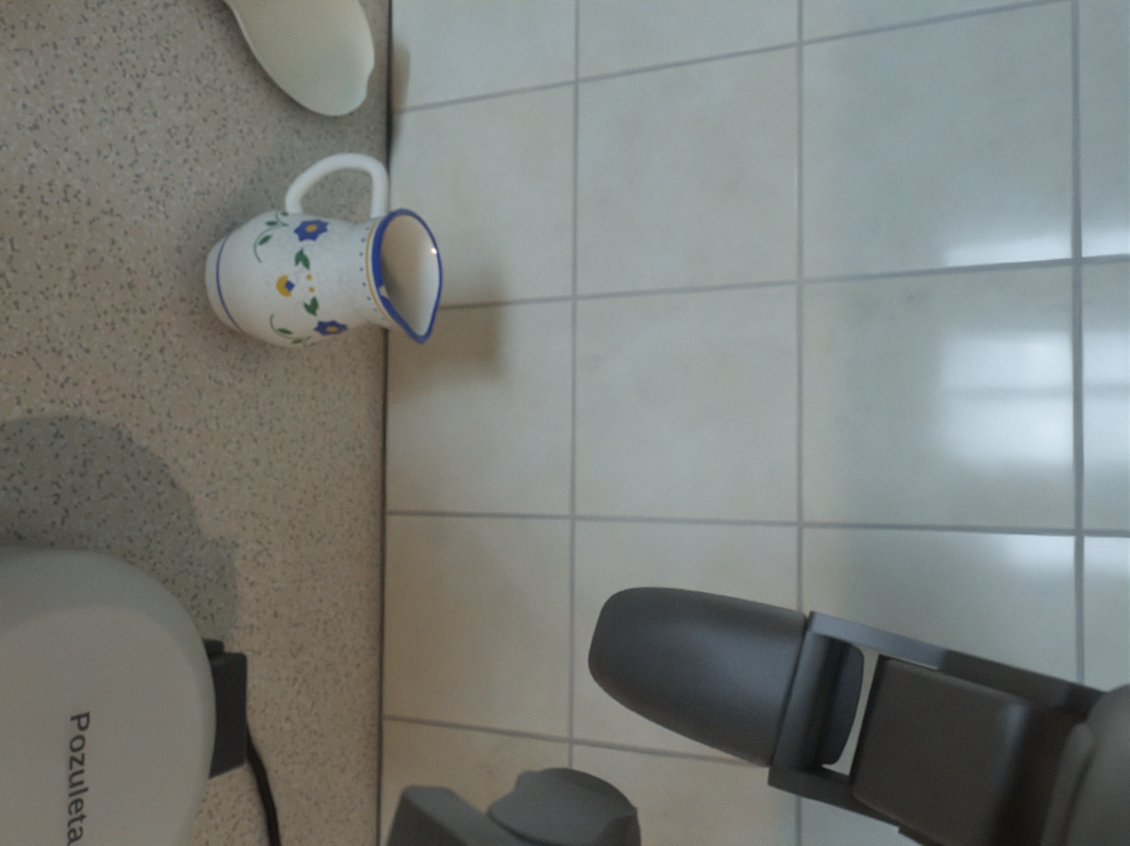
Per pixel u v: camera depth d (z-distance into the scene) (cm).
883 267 57.2
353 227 51.9
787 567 59.0
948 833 11.3
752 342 60.3
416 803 8.9
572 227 65.6
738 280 60.7
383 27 71.2
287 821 61.0
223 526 55.9
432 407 69.6
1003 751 11.1
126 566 42.0
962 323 55.3
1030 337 53.9
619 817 10.4
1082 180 53.1
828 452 58.2
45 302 45.4
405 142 71.2
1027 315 54.0
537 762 65.3
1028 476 53.7
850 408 57.7
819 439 58.4
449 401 69.0
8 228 43.7
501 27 68.3
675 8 63.0
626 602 14.9
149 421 51.0
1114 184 52.5
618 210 64.2
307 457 62.9
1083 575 52.5
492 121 68.3
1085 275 52.9
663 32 63.3
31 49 44.8
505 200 67.7
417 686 69.3
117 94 49.2
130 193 49.9
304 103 61.0
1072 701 11.2
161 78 51.9
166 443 52.1
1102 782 7.2
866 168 57.8
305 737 62.6
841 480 57.8
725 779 60.1
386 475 71.1
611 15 64.9
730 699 13.8
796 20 59.8
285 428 61.0
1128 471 51.8
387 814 70.0
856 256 57.9
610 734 63.3
